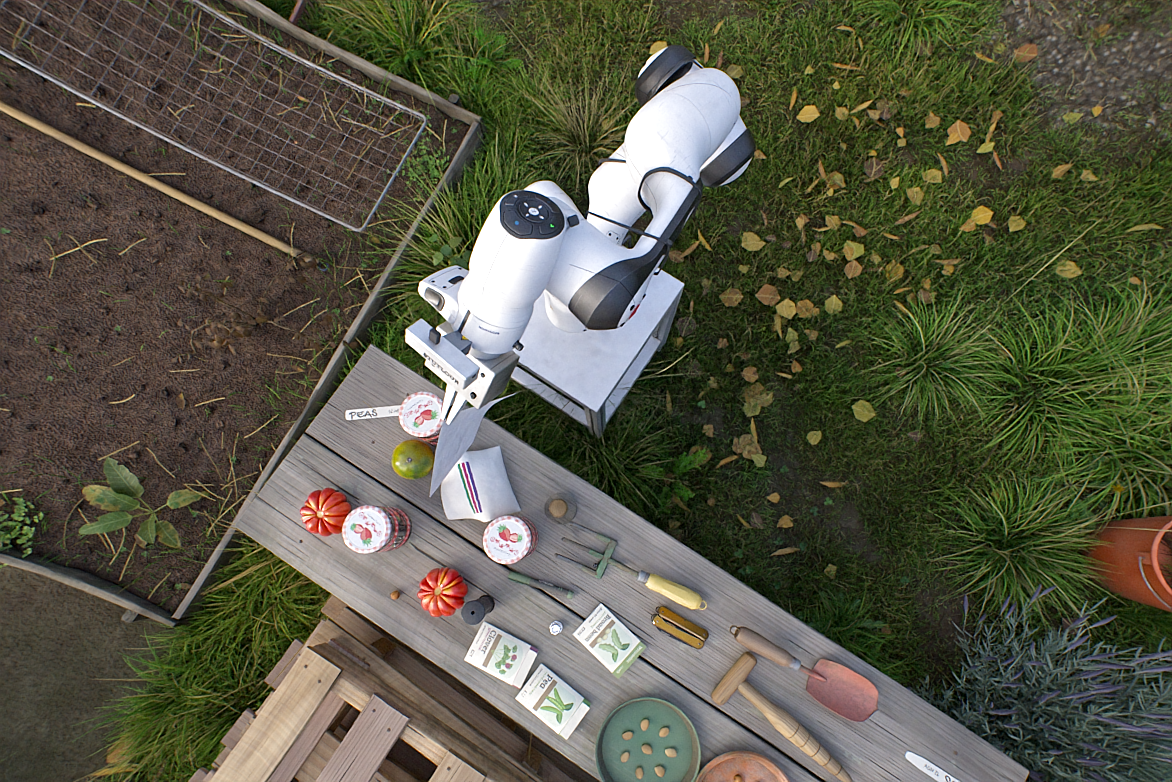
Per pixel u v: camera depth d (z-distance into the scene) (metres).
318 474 1.247
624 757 1.147
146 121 2.032
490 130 2.080
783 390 1.981
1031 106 2.128
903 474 1.917
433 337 0.681
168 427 1.866
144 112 2.036
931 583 1.872
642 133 0.786
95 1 1.956
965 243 2.049
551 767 1.335
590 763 1.156
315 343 1.835
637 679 1.179
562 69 2.153
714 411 1.972
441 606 1.148
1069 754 1.552
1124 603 1.794
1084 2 2.172
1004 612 1.864
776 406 1.887
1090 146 2.099
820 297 2.025
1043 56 2.152
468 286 0.689
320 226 1.978
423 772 1.466
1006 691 1.746
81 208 1.981
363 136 2.024
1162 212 2.054
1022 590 1.829
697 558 1.215
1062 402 1.894
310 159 2.019
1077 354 1.911
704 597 1.203
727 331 1.982
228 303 1.939
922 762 1.151
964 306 2.004
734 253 2.051
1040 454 1.931
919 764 1.151
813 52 2.137
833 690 1.172
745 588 1.205
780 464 1.938
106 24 2.077
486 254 0.641
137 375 1.906
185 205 1.989
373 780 1.238
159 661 1.808
